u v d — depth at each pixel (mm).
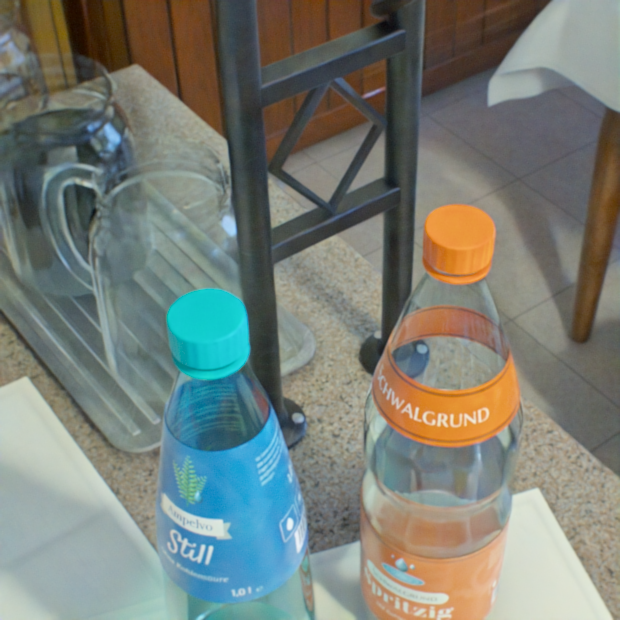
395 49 687
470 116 2741
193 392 526
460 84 2847
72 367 883
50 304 933
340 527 774
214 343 451
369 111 710
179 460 494
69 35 2459
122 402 856
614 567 749
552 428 838
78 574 747
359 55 671
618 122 1812
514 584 738
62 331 913
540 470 809
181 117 1144
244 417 550
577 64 1714
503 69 1796
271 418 501
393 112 726
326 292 950
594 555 756
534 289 2281
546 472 808
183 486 501
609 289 2280
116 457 821
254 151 659
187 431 548
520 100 2791
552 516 778
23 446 828
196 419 545
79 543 765
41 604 730
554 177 2558
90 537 768
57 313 929
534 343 2168
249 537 516
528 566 748
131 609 725
